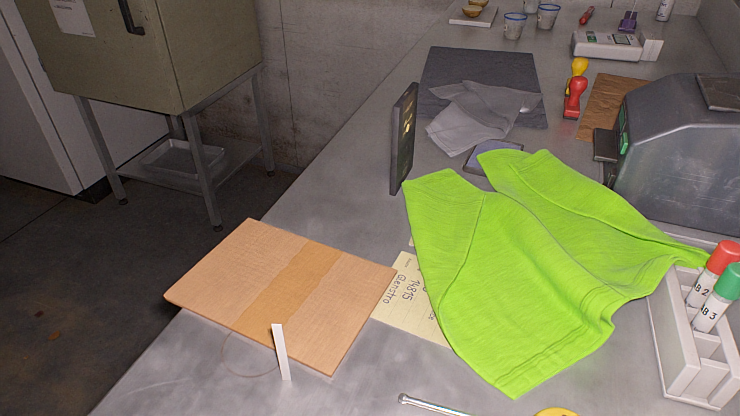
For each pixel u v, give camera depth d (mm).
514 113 788
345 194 645
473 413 399
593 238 540
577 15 1298
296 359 435
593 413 398
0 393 1385
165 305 1645
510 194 595
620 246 545
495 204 598
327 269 527
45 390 1392
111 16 1408
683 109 539
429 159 716
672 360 405
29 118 1767
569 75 969
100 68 1555
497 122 775
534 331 459
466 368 433
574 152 731
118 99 1612
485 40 1139
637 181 568
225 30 1684
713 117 513
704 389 395
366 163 707
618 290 438
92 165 2026
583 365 435
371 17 1696
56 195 2157
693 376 383
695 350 389
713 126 503
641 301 495
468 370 431
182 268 1787
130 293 1689
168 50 1462
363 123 807
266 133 2129
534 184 645
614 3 1399
